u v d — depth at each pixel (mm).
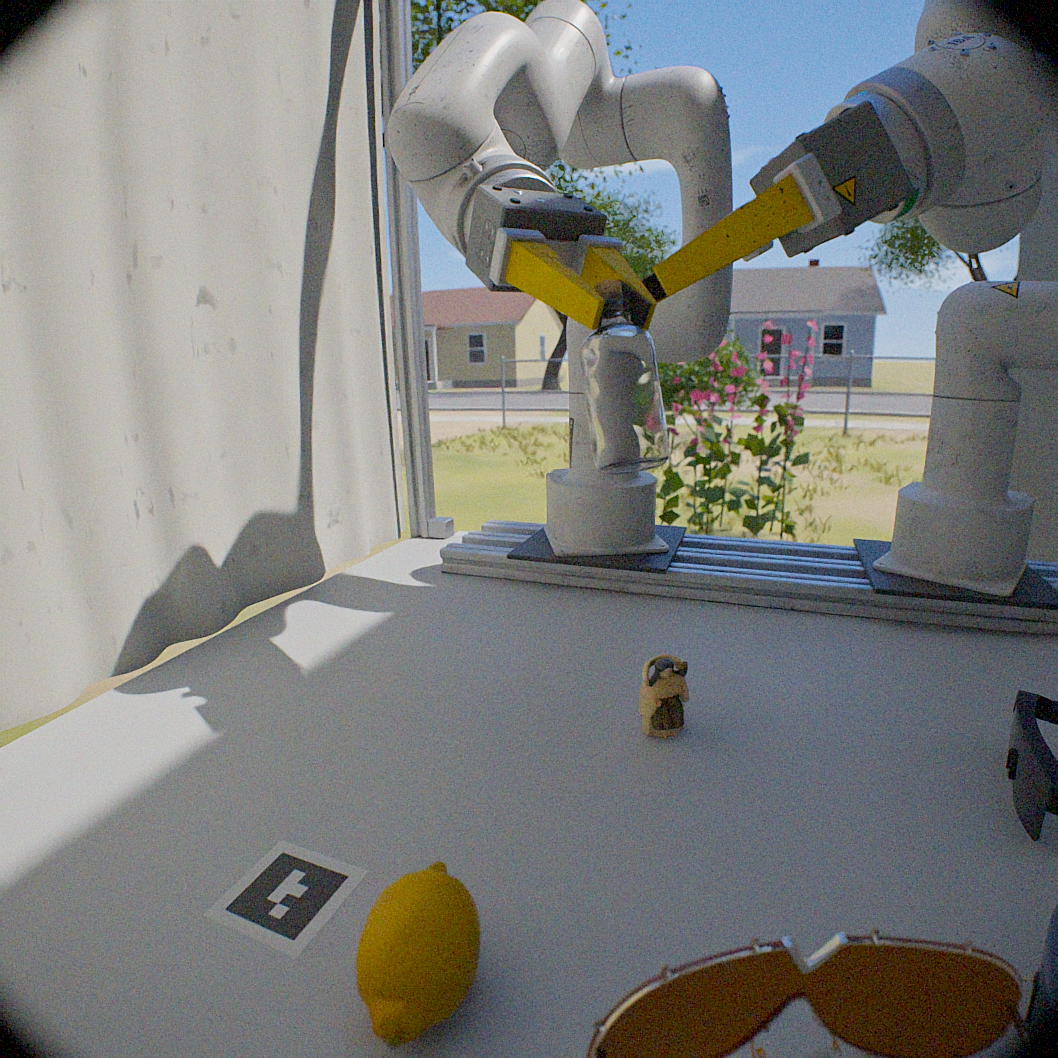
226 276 580
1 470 397
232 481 621
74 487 457
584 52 485
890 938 184
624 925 269
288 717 444
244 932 264
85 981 230
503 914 277
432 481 900
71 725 428
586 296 310
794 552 709
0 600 406
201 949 254
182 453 539
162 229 495
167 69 477
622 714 439
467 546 748
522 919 274
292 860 309
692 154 530
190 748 405
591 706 450
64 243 419
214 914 273
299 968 247
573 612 620
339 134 714
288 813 345
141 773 377
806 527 4191
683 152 536
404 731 425
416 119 374
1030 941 234
